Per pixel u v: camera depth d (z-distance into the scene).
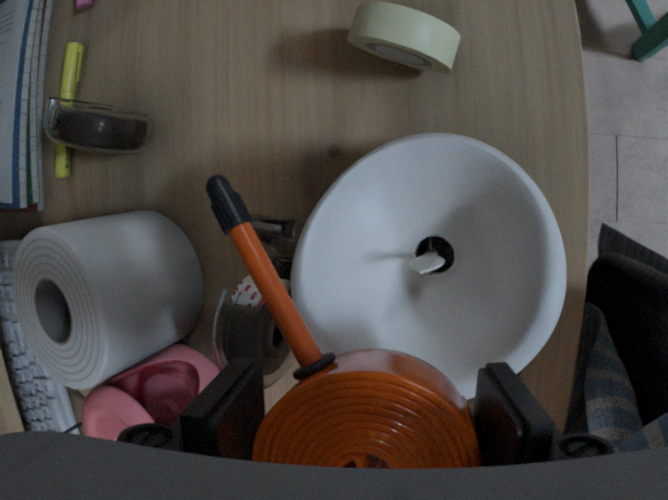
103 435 0.255
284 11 0.257
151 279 0.262
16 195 0.338
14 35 0.310
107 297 0.226
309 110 0.265
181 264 0.291
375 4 0.189
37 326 0.249
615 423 0.212
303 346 0.105
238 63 0.275
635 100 0.762
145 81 0.302
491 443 0.091
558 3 0.202
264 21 0.263
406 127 0.247
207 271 0.310
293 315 0.107
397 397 0.091
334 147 0.263
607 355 0.257
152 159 0.311
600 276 0.358
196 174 0.300
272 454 0.097
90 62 0.320
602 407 0.231
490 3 0.216
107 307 0.225
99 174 0.333
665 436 0.145
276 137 0.275
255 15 0.264
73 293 0.228
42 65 0.338
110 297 0.228
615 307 0.315
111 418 0.247
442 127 0.240
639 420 0.210
